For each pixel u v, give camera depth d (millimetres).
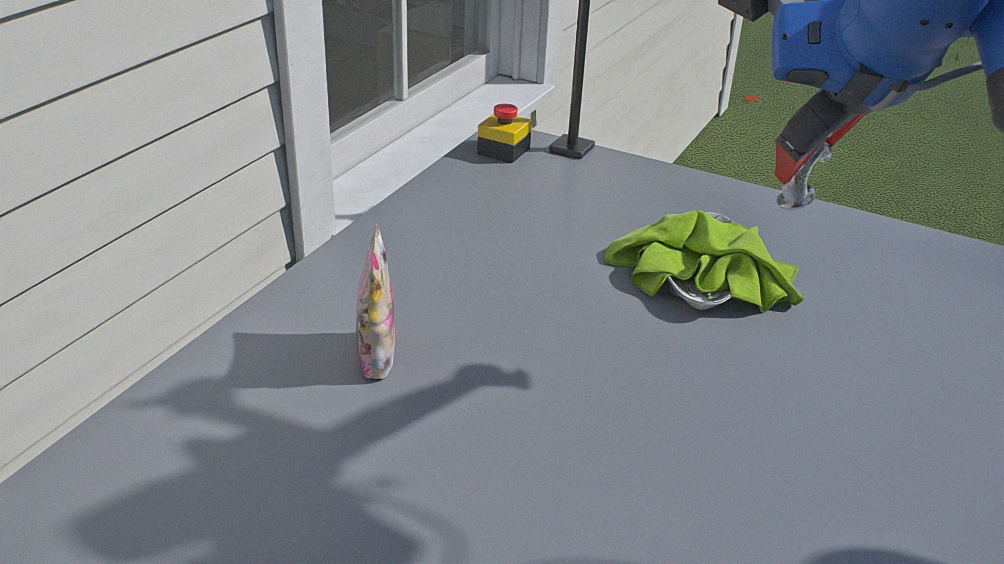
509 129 1525
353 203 1667
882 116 4088
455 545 861
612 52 2612
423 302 1193
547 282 1242
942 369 1110
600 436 993
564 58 2310
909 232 1394
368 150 1815
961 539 883
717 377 1084
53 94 1023
